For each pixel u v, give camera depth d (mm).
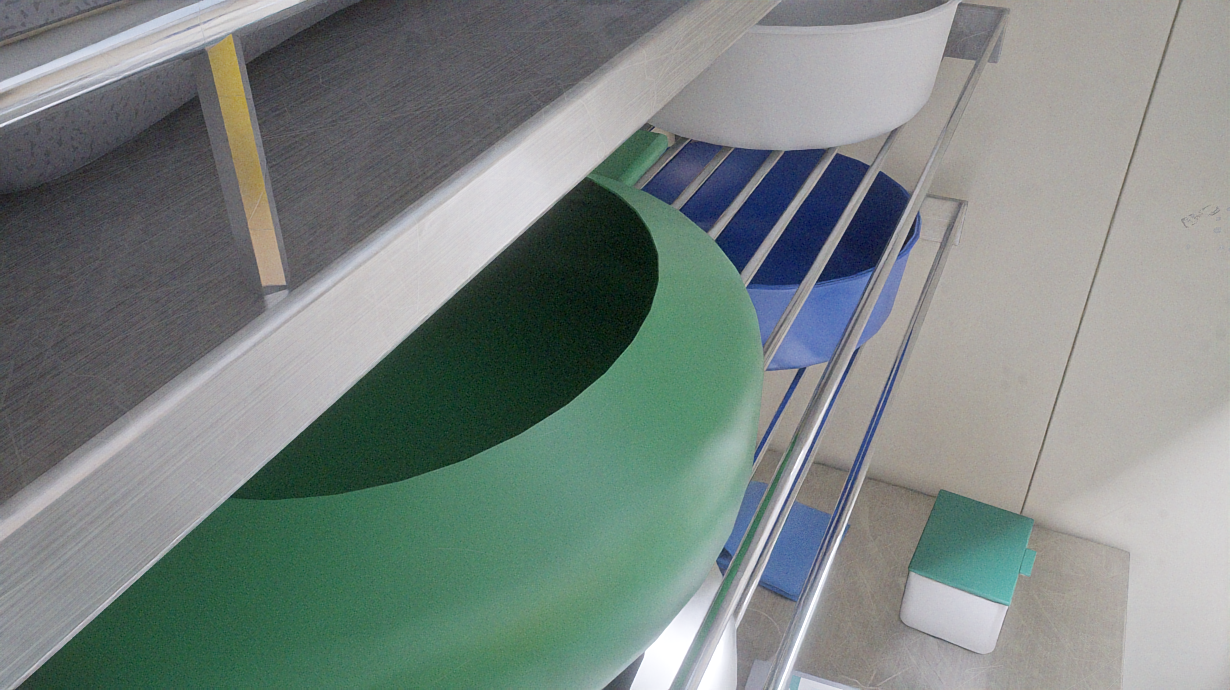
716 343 400
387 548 301
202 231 146
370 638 289
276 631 287
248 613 288
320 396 141
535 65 204
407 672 289
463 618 297
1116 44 956
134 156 168
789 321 565
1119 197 1031
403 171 163
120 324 126
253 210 125
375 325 149
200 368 119
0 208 152
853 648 1114
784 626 1139
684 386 372
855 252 998
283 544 298
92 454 107
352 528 302
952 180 1091
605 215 564
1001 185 1072
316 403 140
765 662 1096
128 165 165
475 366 521
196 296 132
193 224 148
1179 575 1229
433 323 554
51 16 143
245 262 130
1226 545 1181
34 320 127
